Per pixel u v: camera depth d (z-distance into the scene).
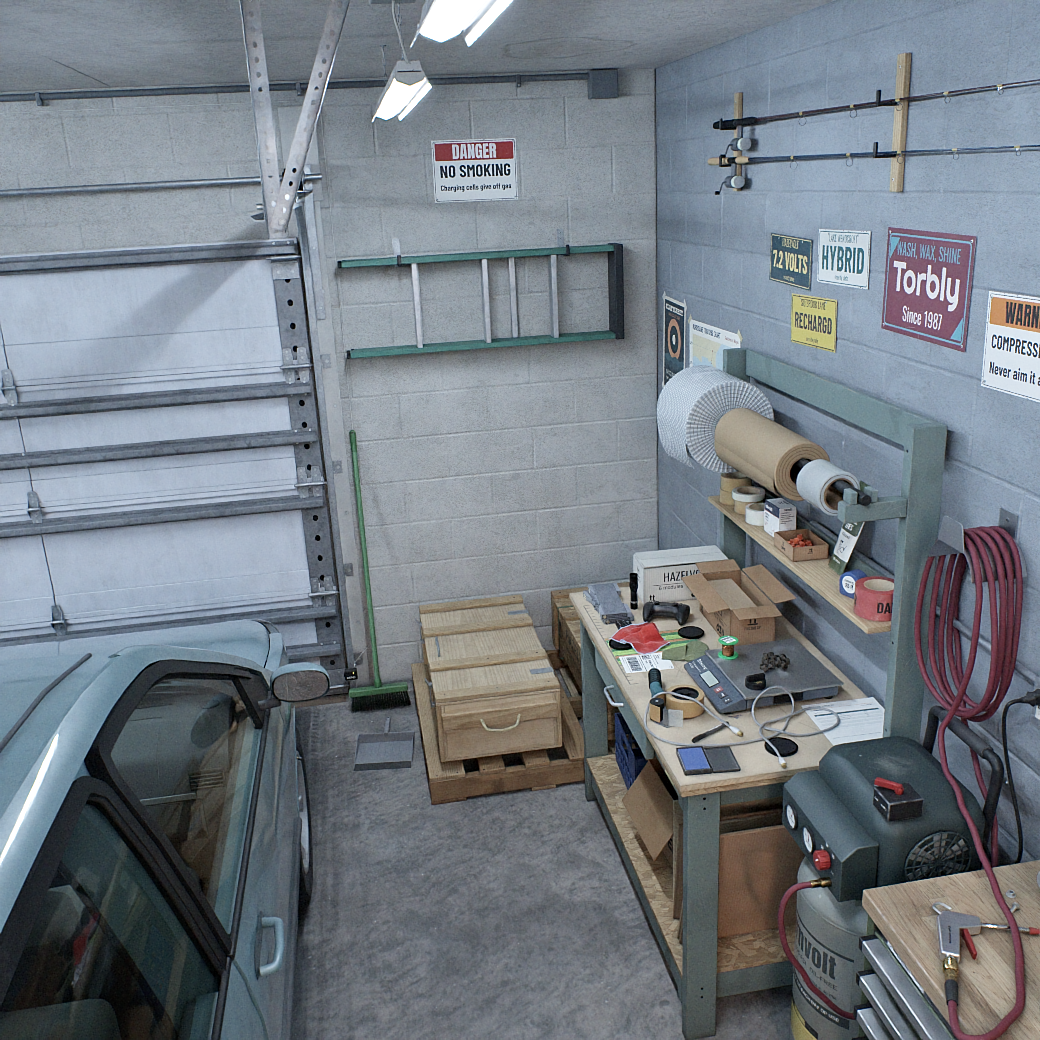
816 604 3.240
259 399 4.367
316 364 4.293
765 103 3.242
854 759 2.331
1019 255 2.095
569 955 3.149
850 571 2.704
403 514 4.695
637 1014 2.913
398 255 4.193
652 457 4.824
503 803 3.939
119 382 4.233
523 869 3.555
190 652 2.389
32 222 4.053
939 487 2.401
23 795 1.541
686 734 2.736
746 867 2.754
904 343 2.570
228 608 4.631
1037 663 2.169
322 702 4.775
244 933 1.984
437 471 4.660
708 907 2.679
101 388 4.240
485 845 3.694
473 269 4.411
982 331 2.245
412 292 4.338
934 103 2.340
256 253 4.126
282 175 4.058
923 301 2.458
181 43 2.928
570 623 4.504
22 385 4.170
